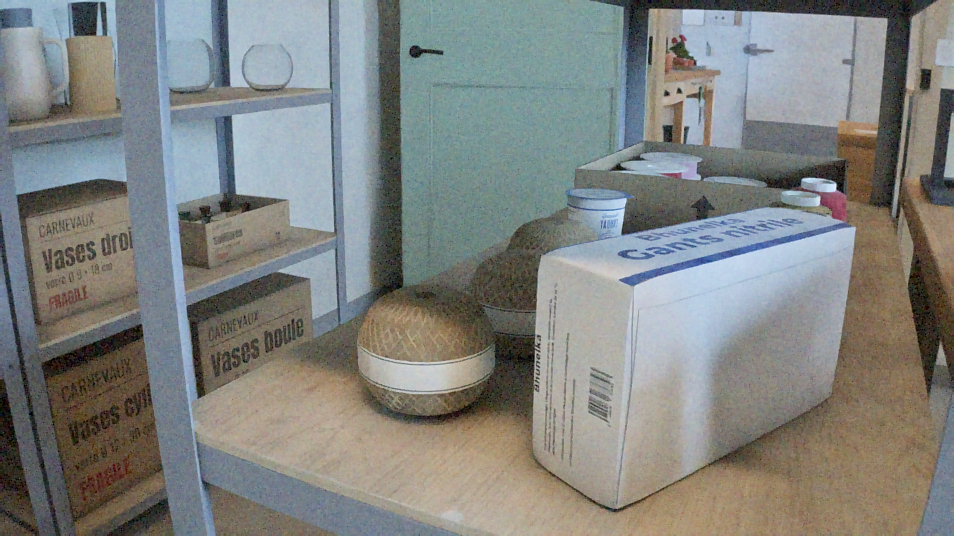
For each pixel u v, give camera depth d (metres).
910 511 0.358
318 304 2.800
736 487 0.388
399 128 3.143
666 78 4.310
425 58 2.730
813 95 6.748
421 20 2.698
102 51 1.438
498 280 0.532
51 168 1.740
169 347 0.428
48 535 1.343
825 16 6.533
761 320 0.408
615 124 2.639
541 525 0.359
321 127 2.684
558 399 0.387
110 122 1.390
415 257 2.933
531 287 0.525
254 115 2.370
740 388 0.410
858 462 0.407
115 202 1.520
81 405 1.453
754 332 0.406
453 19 2.684
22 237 1.355
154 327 0.431
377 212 3.078
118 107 1.537
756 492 0.383
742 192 0.836
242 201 2.101
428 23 2.700
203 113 1.606
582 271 0.360
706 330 0.377
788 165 1.109
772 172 1.122
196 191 2.191
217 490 1.813
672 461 0.386
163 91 0.427
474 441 0.438
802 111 6.827
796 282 0.422
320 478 0.399
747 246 0.397
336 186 2.070
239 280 1.776
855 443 0.428
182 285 0.460
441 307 0.451
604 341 0.354
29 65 1.285
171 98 1.760
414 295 0.469
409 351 0.438
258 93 1.874
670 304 0.355
